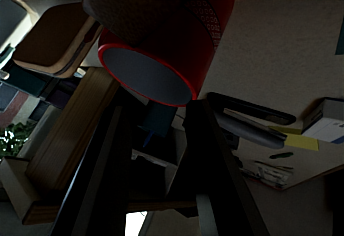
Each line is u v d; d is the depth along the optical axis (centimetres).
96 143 5.0
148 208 54.9
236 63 20.3
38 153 37.3
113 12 5.1
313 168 48.1
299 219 140.1
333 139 22.2
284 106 24.7
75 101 39.4
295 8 12.3
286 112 26.0
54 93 254.7
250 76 21.5
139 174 64.5
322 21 12.4
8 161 39.2
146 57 16.3
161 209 62.3
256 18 14.1
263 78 20.8
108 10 5.1
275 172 67.9
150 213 201.4
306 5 11.8
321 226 132.6
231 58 19.8
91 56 36.9
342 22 11.8
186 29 9.4
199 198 5.2
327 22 12.3
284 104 24.2
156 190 69.1
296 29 13.7
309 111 23.4
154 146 68.7
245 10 13.9
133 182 62.6
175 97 15.3
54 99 257.1
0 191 238.1
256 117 32.0
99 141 5.1
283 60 17.0
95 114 34.1
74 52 18.4
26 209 27.7
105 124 5.8
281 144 25.1
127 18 5.0
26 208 27.7
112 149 5.0
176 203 72.2
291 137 31.2
